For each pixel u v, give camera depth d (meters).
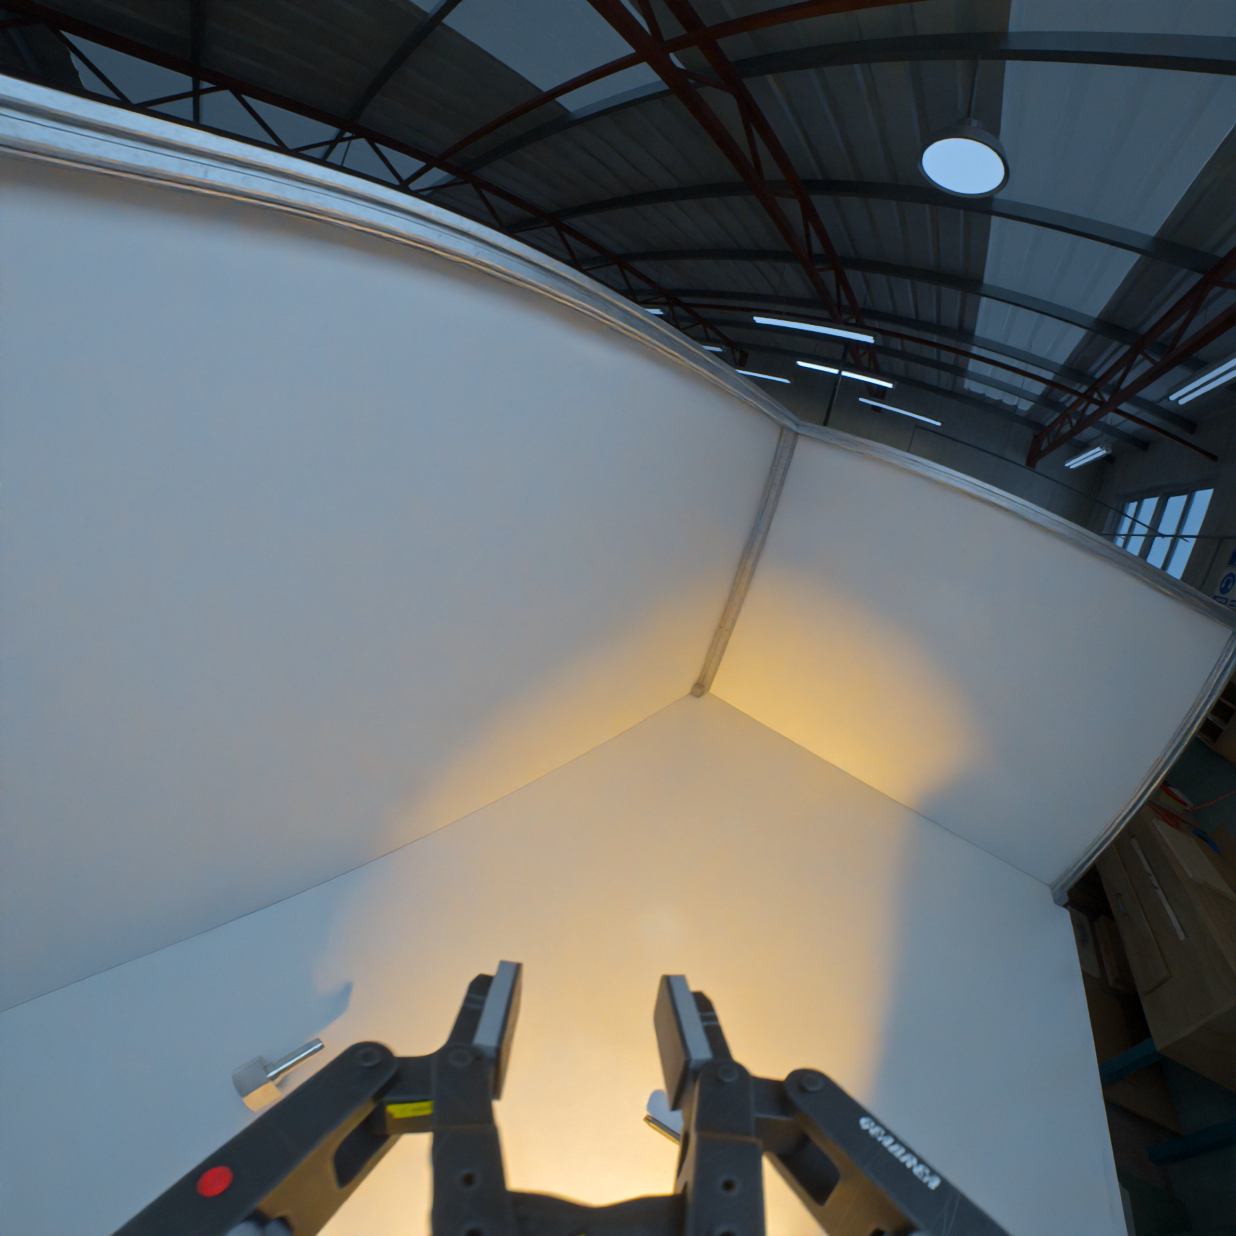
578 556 0.573
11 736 0.125
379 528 0.345
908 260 2.360
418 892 0.472
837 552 0.912
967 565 0.737
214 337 0.176
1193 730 0.418
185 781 0.257
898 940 0.527
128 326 0.129
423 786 0.517
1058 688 0.634
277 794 0.344
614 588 0.669
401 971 0.366
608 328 0.433
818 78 1.053
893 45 0.705
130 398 0.149
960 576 0.750
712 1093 0.056
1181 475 1.930
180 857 0.260
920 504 0.780
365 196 0.183
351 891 0.434
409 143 1.996
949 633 0.779
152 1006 0.190
